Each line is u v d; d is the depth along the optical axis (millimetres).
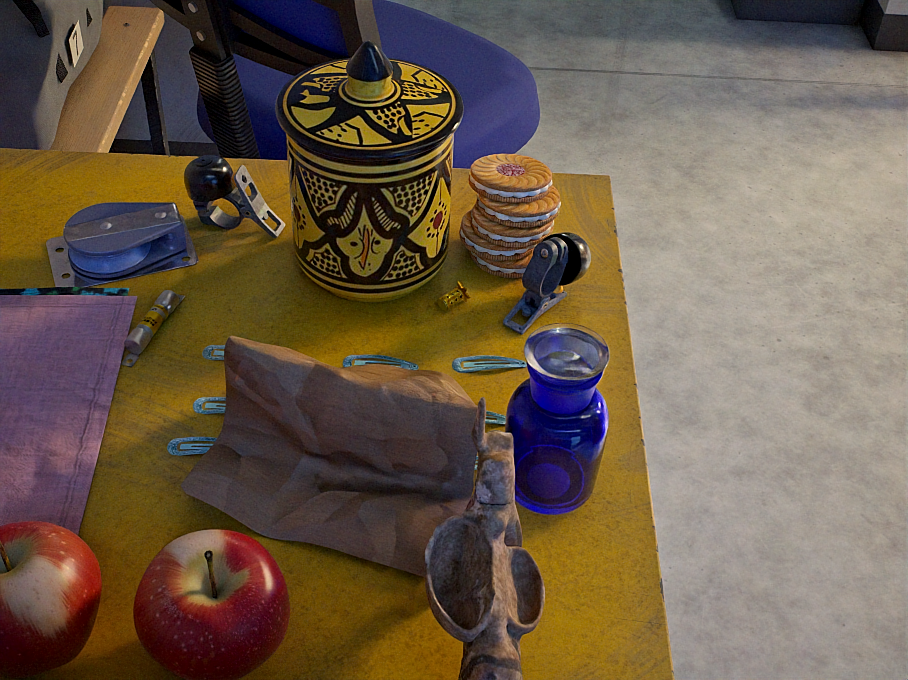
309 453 692
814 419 1967
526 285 788
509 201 808
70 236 808
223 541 567
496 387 752
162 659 551
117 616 616
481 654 550
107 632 608
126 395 734
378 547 645
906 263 2290
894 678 1607
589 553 658
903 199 2450
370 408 658
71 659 579
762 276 2242
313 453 688
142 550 647
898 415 1981
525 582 591
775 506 1824
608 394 752
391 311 802
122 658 597
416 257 779
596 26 2952
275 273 827
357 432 663
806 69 2836
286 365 669
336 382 663
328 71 768
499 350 778
